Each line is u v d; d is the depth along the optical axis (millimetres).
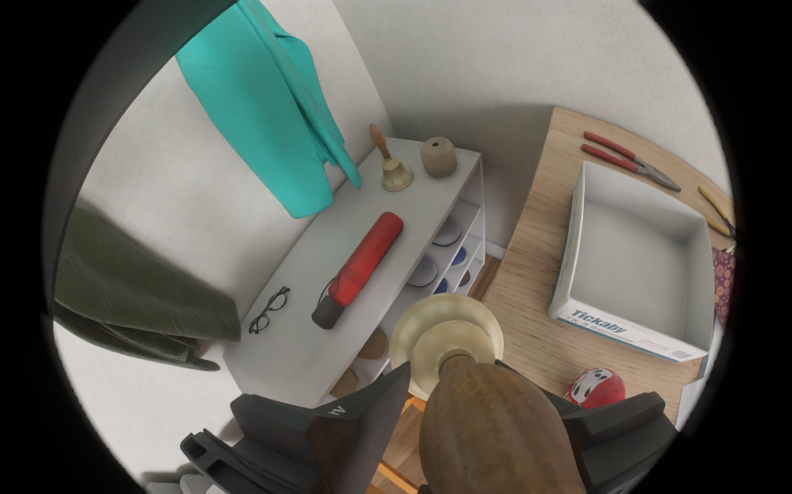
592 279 175
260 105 304
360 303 419
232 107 287
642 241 161
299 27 337
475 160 496
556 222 223
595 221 200
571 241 171
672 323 103
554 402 51
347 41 439
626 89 184
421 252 429
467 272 925
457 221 657
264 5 251
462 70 392
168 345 254
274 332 450
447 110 518
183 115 262
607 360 134
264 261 524
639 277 148
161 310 249
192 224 354
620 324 110
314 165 413
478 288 954
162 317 242
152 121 217
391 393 82
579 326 156
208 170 346
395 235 436
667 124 152
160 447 283
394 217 432
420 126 624
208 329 333
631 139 221
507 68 328
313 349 401
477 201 645
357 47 464
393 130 703
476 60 352
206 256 398
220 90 256
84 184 133
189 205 337
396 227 434
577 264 190
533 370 164
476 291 951
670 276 124
